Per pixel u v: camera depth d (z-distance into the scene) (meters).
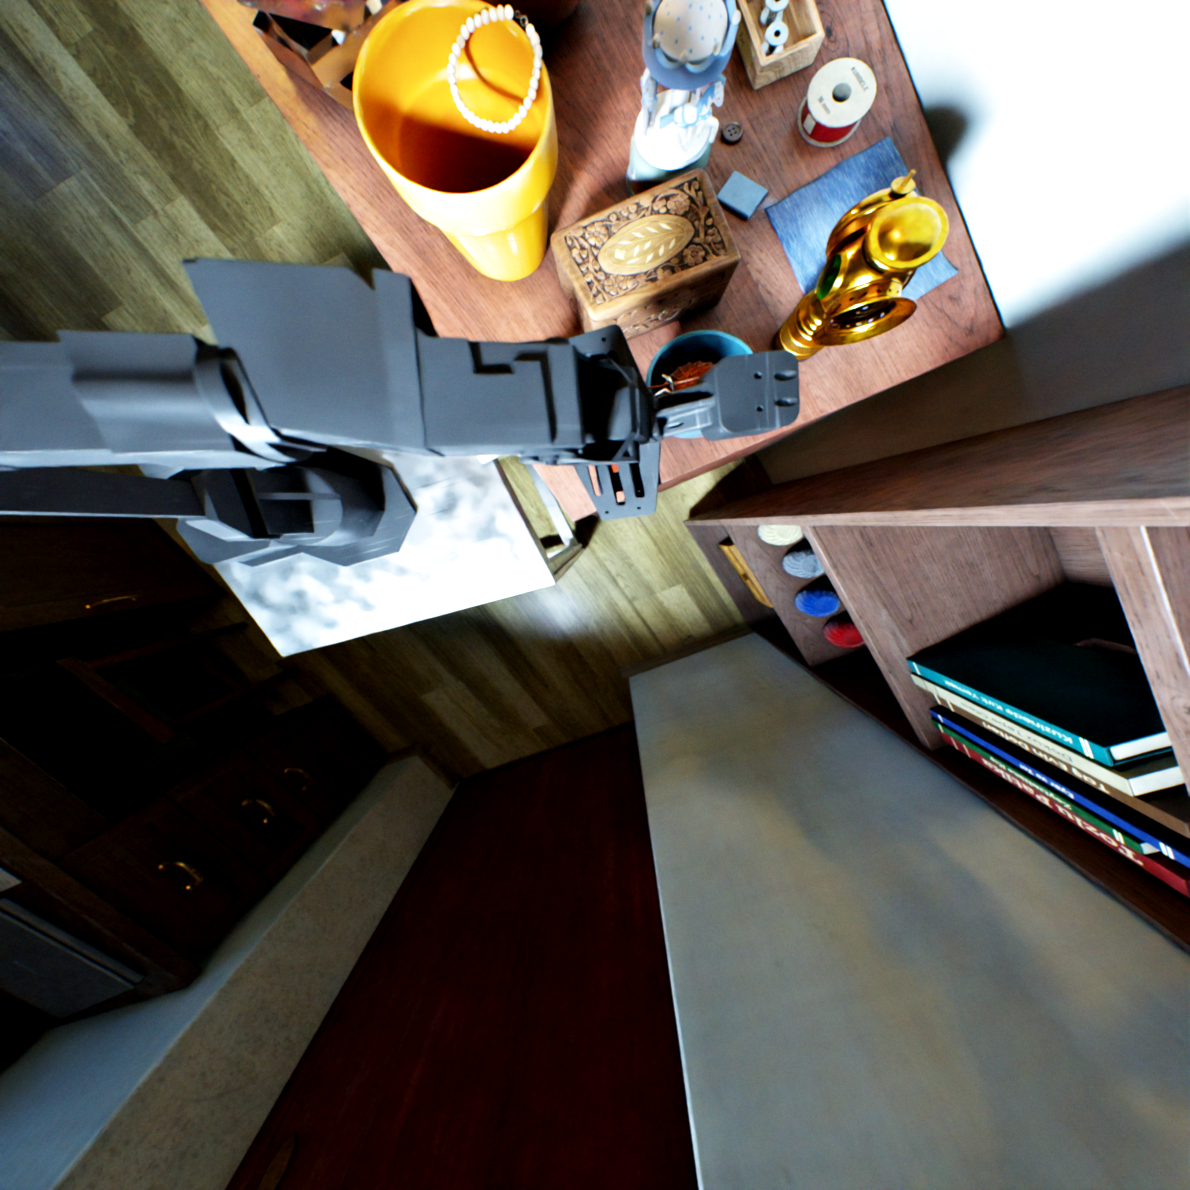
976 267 0.370
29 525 0.908
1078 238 0.312
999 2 0.277
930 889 0.409
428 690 1.357
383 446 0.153
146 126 0.933
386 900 0.997
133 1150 0.530
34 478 0.227
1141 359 0.322
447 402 0.123
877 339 0.388
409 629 1.292
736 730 0.789
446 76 0.267
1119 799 0.316
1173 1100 0.251
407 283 0.108
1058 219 0.315
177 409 0.111
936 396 0.501
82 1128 0.531
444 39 0.250
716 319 0.386
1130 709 0.318
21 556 0.864
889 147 0.344
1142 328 0.311
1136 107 0.255
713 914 0.471
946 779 0.516
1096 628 0.470
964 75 0.312
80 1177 0.491
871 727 0.653
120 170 0.958
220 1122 0.600
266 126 0.928
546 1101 0.520
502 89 0.271
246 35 0.333
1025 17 0.271
